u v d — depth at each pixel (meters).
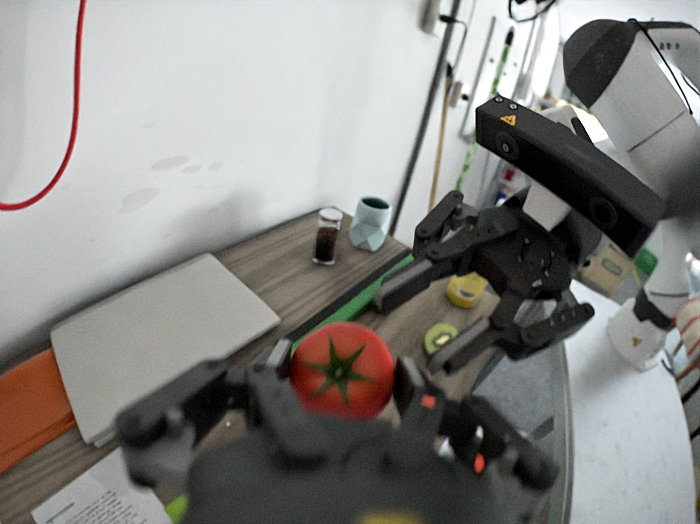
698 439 1.029
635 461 0.278
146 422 0.065
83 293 0.355
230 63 0.369
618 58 0.125
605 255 2.340
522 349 0.143
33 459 0.173
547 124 0.134
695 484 0.437
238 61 0.377
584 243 0.162
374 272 0.569
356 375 0.142
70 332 0.307
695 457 0.896
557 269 0.164
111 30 0.203
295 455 0.061
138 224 0.394
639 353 0.452
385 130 0.820
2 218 0.197
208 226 0.516
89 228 0.325
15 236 0.224
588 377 0.424
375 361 0.146
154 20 0.239
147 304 0.386
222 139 0.442
